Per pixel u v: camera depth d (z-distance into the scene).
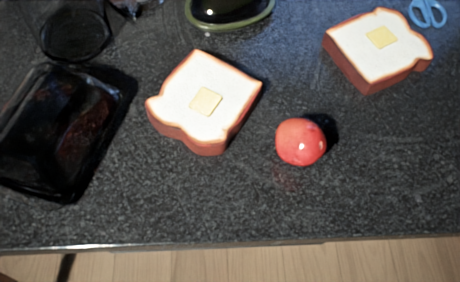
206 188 0.482
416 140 0.525
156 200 0.473
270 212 0.471
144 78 0.556
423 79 0.573
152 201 0.472
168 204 0.471
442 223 0.472
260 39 0.597
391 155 0.513
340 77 0.569
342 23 0.584
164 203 0.472
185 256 1.187
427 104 0.552
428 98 0.557
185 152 0.504
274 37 0.600
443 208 0.481
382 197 0.485
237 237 0.456
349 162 0.506
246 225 0.463
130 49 0.580
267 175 0.493
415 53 0.564
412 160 0.510
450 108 0.551
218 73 0.534
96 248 0.448
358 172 0.500
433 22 0.618
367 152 0.514
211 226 0.461
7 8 0.609
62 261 1.168
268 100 0.546
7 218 0.457
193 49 0.584
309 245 1.216
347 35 0.575
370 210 0.477
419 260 1.206
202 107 0.504
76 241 0.447
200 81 0.527
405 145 0.520
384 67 0.549
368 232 0.464
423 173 0.502
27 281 1.138
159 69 0.564
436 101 0.555
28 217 0.458
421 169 0.505
